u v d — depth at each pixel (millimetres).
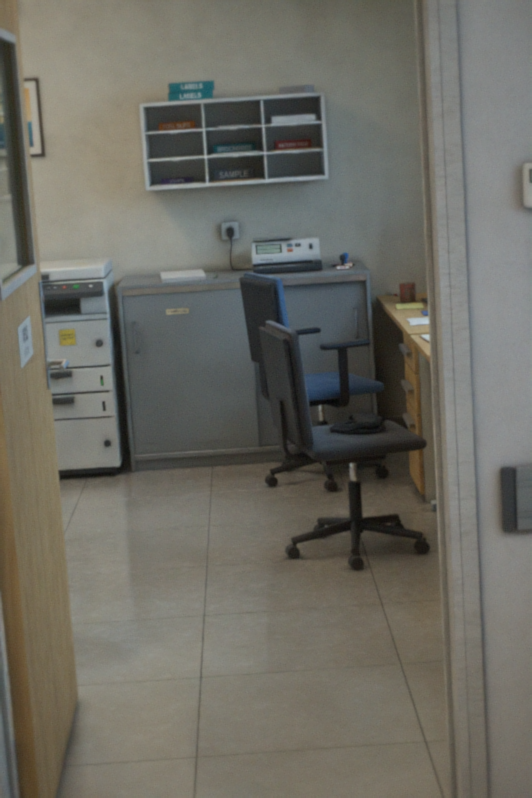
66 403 7513
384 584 5559
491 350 3274
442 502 3415
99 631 5235
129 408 7615
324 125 7608
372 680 4615
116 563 6054
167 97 7874
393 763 4012
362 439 5815
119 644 5088
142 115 7580
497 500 3331
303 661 4816
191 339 7574
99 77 7850
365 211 7996
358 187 7974
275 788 3907
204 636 5114
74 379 7494
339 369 6918
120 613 5417
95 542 6387
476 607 3359
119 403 7797
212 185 7645
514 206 3223
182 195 7961
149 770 4066
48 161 7917
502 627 3380
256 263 7735
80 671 4854
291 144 7811
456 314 3247
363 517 6041
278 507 6777
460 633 3368
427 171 3290
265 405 7666
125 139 7906
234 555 6060
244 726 4324
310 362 7634
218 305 7548
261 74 7865
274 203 7979
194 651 4973
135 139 7907
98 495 7221
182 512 6797
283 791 3886
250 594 5541
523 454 3314
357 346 6907
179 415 7638
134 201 7961
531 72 3176
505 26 3159
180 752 4171
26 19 7793
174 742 4242
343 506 6721
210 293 7537
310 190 7971
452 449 3297
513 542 3348
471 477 3308
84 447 7555
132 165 7929
